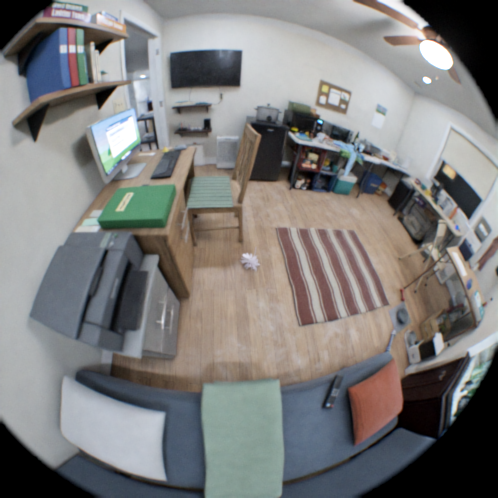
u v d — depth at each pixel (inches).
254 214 72.82
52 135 16.28
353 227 70.86
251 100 74.89
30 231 15.19
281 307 46.22
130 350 17.39
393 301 43.99
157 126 76.38
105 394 15.94
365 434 7.96
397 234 69.82
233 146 90.52
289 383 31.40
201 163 101.91
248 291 49.64
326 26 27.94
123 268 20.51
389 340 34.36
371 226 72.48
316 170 79.45
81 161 26.47
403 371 24.68
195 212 48.49
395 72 35.94
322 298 47.43
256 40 46.91
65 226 24.05
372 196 95.09
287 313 44.92
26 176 12.97
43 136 14.24
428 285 45.73
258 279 52.43
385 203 91.43
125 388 18.12
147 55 93.66
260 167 84.82
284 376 32.85
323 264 56.16
